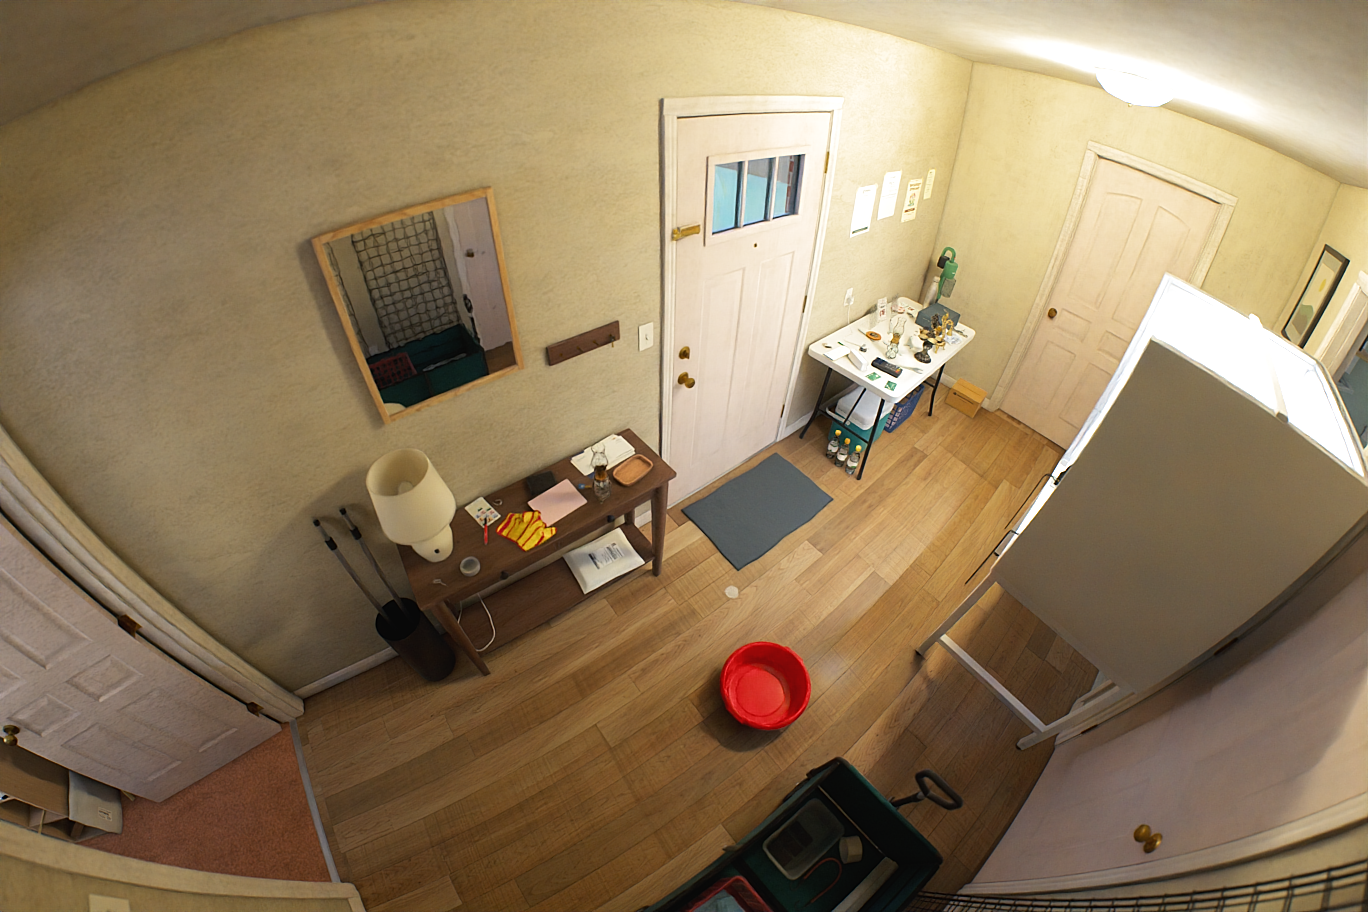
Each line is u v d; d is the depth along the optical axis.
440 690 1.898
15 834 0.280
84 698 0.942
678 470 2.553
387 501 1.285
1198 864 0.308
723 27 1.330
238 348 1.053
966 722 1.552
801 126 1.758
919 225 2.802
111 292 0.790
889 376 2.371
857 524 2.495
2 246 0.569
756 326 2.288
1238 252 1.313
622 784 1.571
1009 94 2.159
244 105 0.794
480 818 1.460
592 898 1.220
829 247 2.302
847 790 1.173
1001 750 1.411
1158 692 0.920
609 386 1.915
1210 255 1.462
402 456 1.459
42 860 0.295
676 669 1.957
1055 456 2.704
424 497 1.339
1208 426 0.673
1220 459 0.652
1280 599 0.559
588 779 1.593
